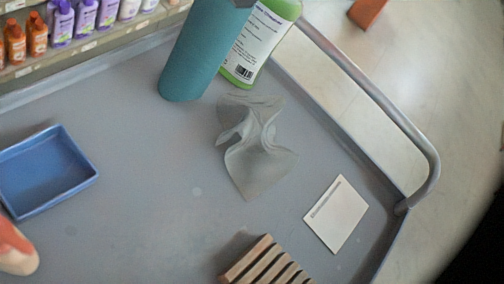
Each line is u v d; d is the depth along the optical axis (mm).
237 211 391
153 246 343
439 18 2815
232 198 404
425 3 2954
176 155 440
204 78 454
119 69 527
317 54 1984
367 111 1712
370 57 2076
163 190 400
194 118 489
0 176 366
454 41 2571
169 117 483
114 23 1576
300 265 335
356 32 2246
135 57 550
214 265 332
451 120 1760
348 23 2302
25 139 388
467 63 2352
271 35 470
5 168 375
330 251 350
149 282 308
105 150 427
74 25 1432
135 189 395
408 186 1344
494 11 3726
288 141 484
